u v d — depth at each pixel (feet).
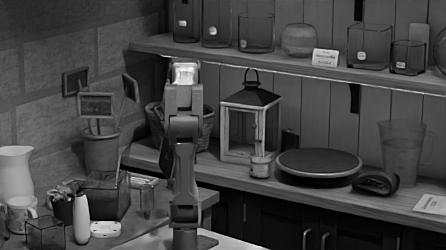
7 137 9.440
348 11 10.042
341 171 9.567
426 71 9.398
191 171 7.742
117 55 10.747
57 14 9.796
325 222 9.521
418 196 9.426
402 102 9.950
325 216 9.505
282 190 9.630
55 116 10.013
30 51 9.545
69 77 10.045
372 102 10.134
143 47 10.590
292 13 10.401
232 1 10.768
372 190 9.386
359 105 10.223
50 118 9.949
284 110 10.728
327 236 9.544
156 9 11.266
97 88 10.531
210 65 11.119
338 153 10.126
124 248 8.185
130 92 10.144
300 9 10.338
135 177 10.054
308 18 10.313
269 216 9.895
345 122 10.356
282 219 9.819
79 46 10.180
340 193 9.505
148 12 11.141
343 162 9.835
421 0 9.586
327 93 10.395
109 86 10.708
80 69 10.156
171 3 11.210
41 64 9.714
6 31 9.201
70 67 10.107
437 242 8.917
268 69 9.813
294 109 10.657
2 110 9.333
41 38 9.659
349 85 10.050
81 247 8.406
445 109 9.713
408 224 8.969
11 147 9.155
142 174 10.629
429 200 9.258
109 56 10.628
